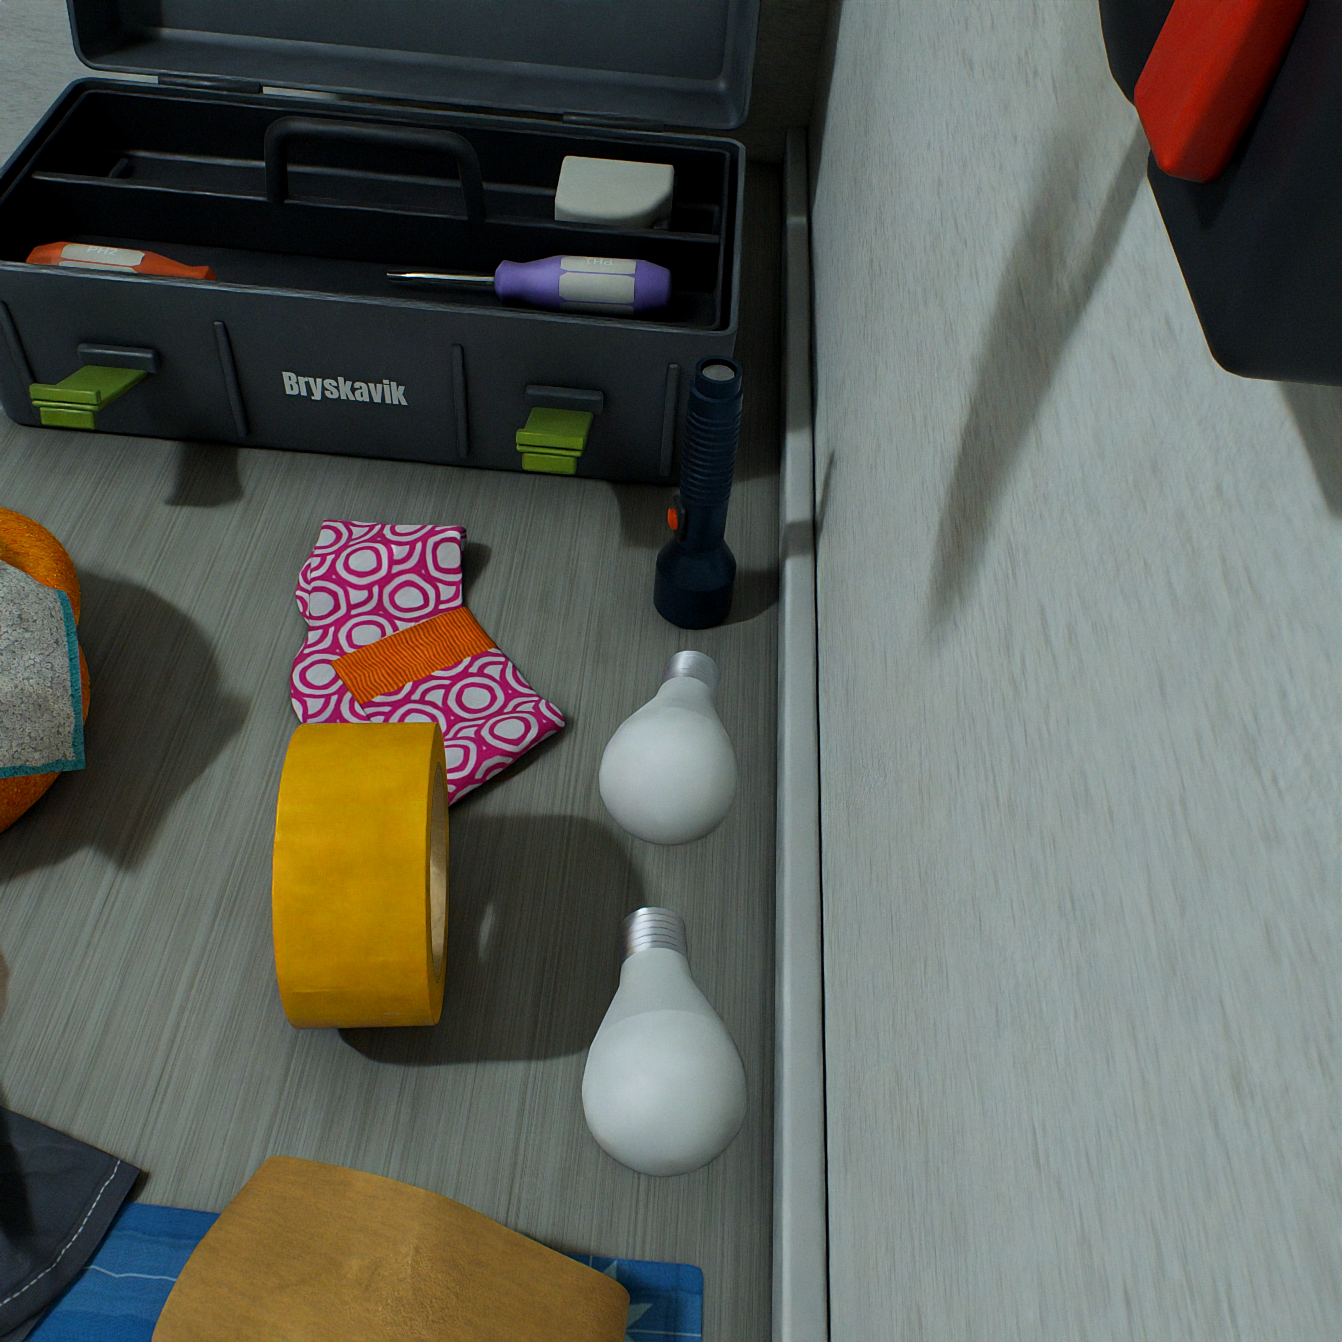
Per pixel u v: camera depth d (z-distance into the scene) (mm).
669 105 807
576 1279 417
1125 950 203
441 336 667
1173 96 130
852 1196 411
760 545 712
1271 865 159
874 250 558
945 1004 314
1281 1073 152
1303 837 152
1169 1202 179
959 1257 282
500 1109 496
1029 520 280
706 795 545
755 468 754
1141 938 197
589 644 656
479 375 685
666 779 540
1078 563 244
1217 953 171
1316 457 157
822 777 570
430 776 463
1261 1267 153
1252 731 167
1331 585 151
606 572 690
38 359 695
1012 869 269
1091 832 224
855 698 498
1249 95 124
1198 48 126
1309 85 117
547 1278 413
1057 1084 229
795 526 679
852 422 578
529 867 568
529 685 633
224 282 662
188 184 791
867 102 630
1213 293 134
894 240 505
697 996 488
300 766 458
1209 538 186
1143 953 196
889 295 505
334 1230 401
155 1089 492
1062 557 254
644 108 800
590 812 589
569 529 710
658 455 718
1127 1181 194
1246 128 127
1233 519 179
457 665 634
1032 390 287
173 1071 497
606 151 792
